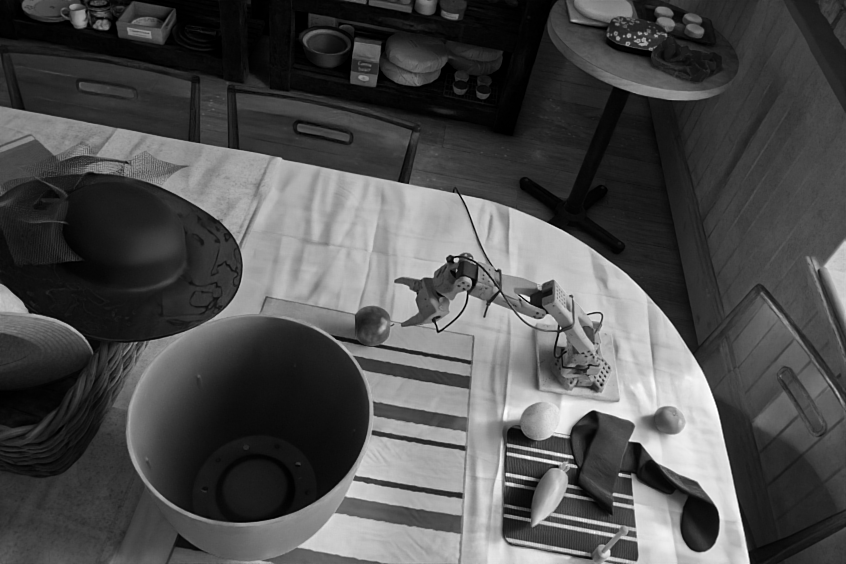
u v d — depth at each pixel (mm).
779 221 2047
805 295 1847
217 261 1138
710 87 2016
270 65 2952
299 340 997
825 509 1607
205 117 2839
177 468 1006
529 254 1484
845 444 1581
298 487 1053
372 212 1500
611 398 1247
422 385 1218
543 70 3494
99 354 986
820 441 1672
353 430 977
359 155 2818
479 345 1298
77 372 1057
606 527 1086
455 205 1553
